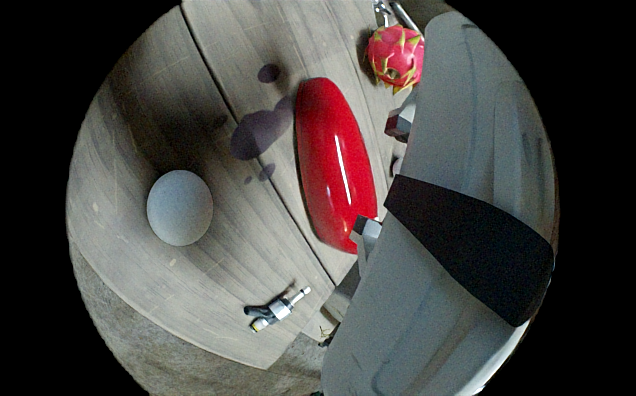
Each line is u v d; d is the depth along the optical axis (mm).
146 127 104
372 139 289
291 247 229
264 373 1563
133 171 105
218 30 110
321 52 188
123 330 634
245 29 125
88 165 72
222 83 134
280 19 141
